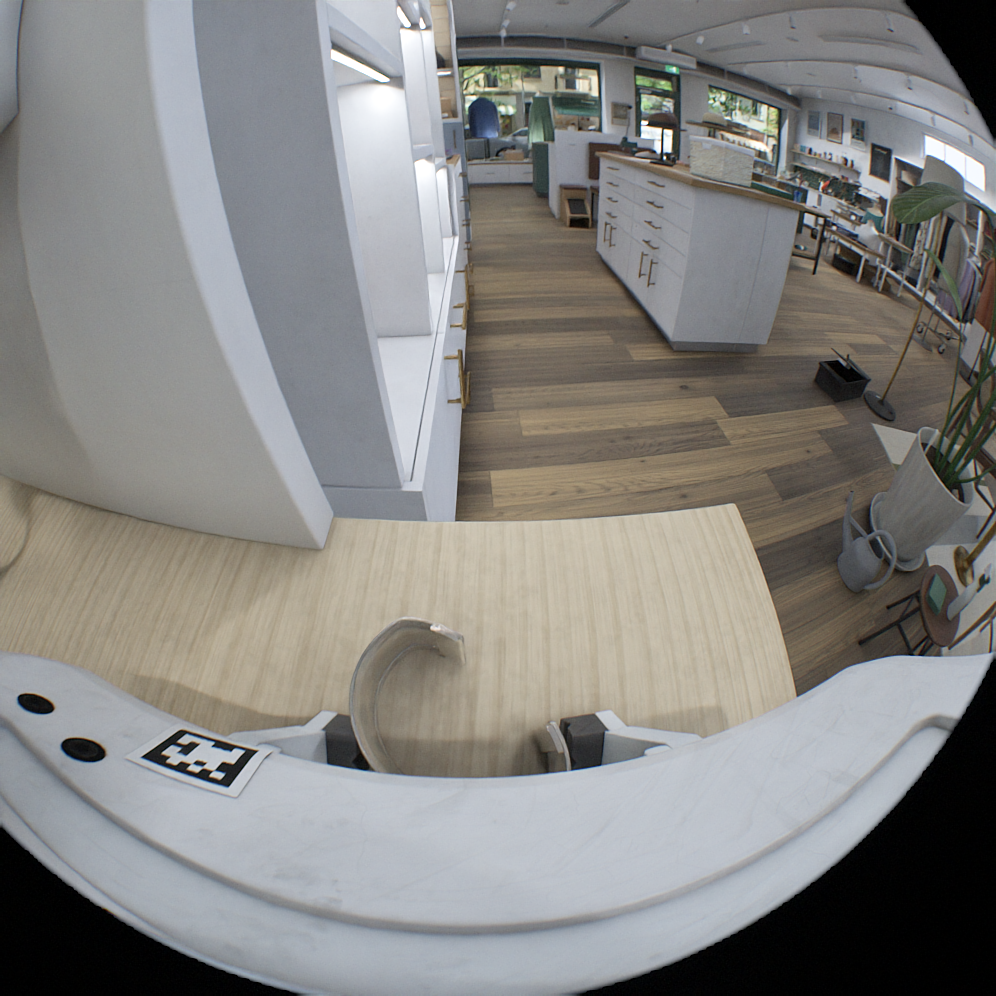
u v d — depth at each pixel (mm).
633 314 2223
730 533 129
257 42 230
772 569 868
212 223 81
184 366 94
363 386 468
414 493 579
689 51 4301
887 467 985
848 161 3715
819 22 1151
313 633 119
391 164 698
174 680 98
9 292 80
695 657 94
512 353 1964
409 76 882
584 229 3867
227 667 106
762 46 2693
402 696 100
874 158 2936
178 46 50
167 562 141
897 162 2251
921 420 1105
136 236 71
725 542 127
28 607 106
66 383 104
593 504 1208
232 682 101
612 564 131
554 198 4256
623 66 5283
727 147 1220
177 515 148
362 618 124
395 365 848
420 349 892
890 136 2249
